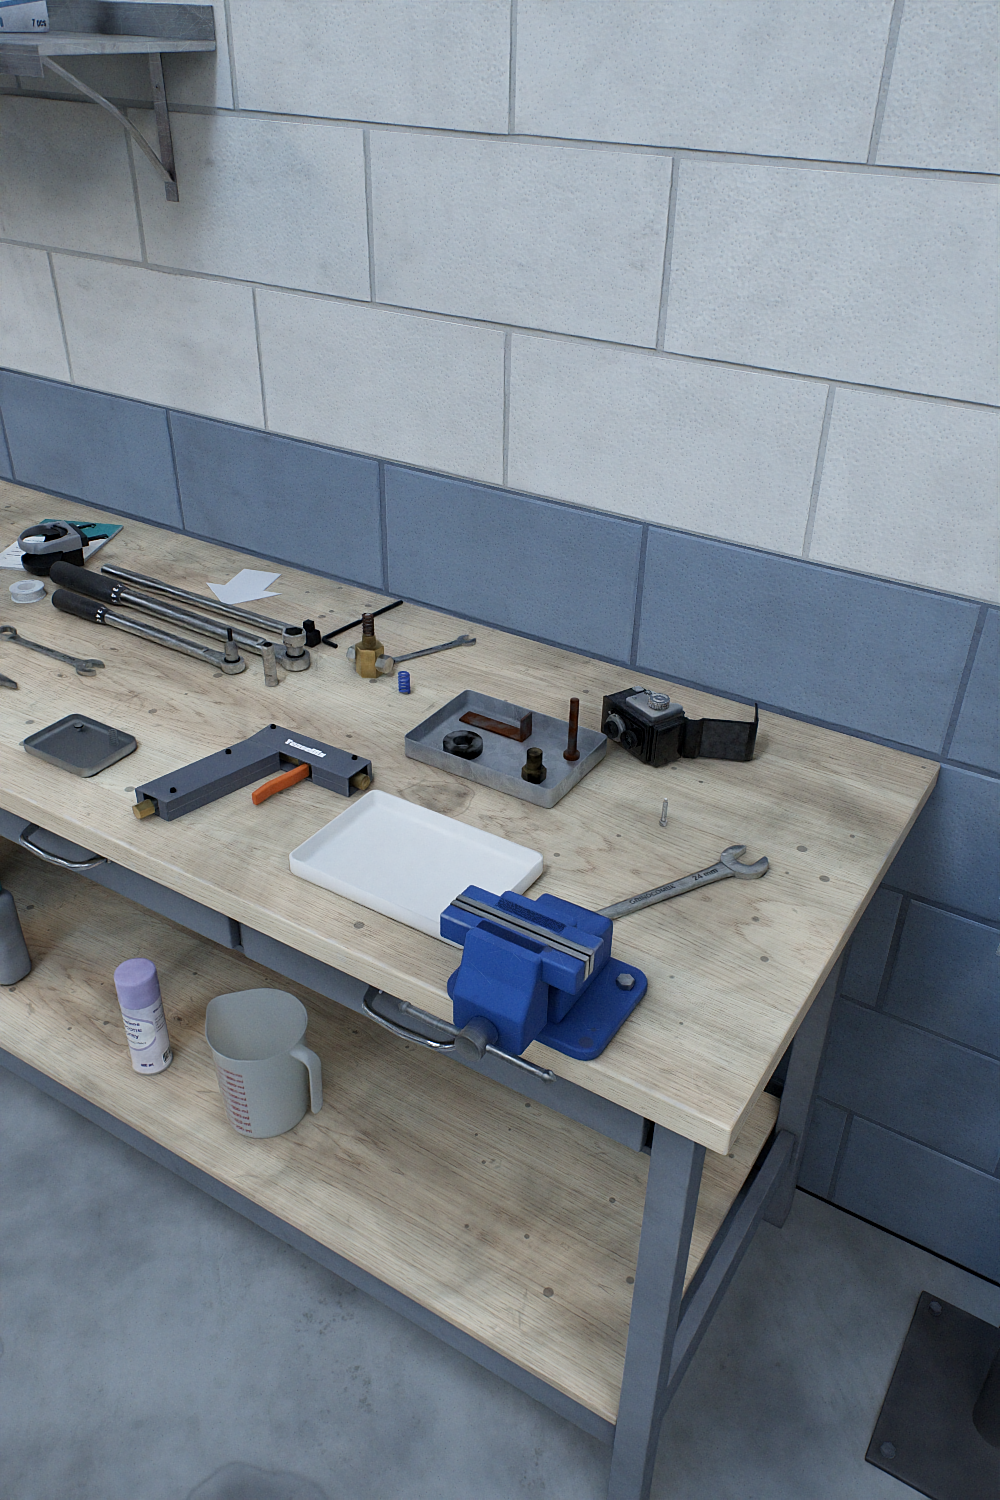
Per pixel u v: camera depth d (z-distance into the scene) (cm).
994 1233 185.2
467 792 145.1
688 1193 119.7
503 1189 173.8
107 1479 162.7
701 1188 174.6
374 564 190.6
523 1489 162.5
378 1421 169.7
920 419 135.5
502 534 174.3
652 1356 135.5
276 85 160.3
